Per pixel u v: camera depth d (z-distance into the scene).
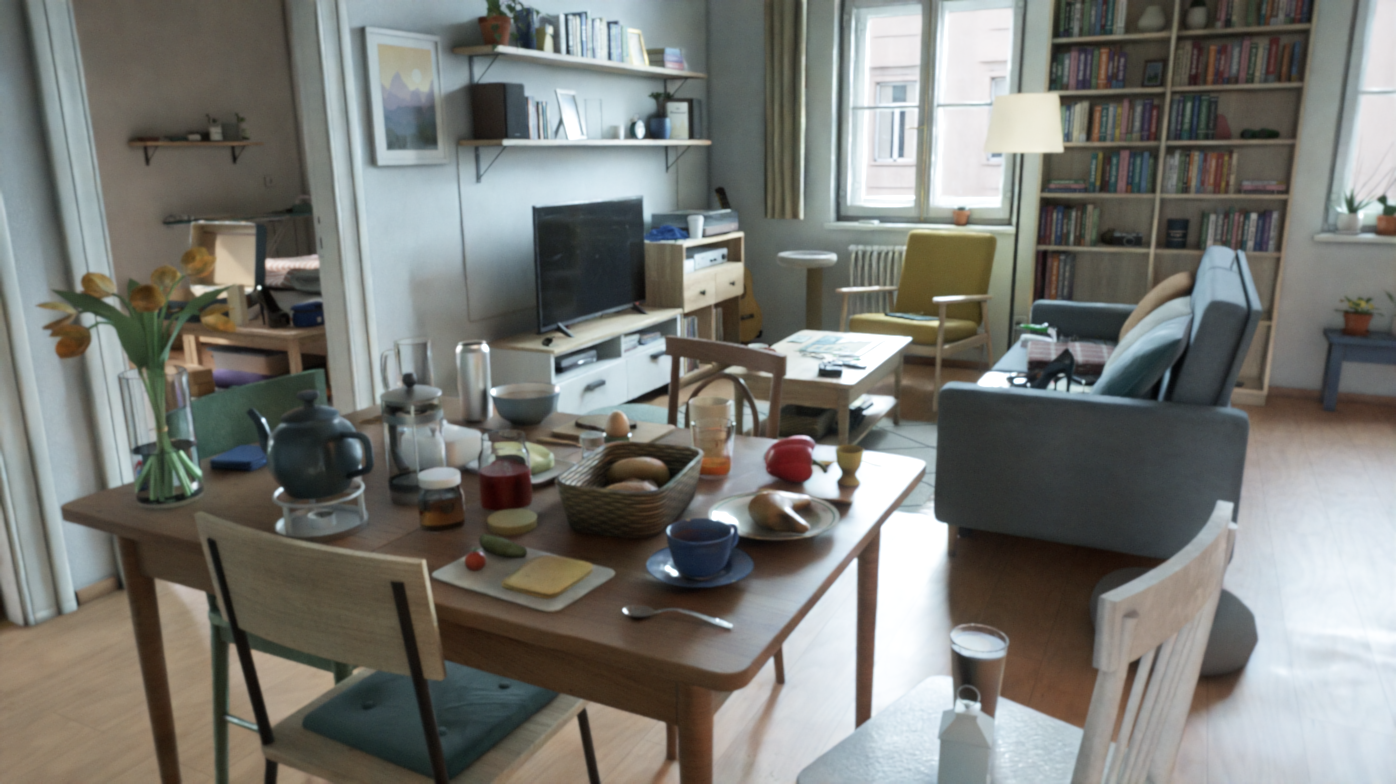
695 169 6.226
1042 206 5.340
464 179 4.288
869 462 1.763
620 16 5.275
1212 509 2.759
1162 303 4.030
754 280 6.412
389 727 1.454
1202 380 2.822
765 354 2.275
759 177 6.239
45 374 2.791
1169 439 2.769
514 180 4.600
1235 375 2.780
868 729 1.476
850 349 4.380
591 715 2.329
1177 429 2.754
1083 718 2.293
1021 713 1.513
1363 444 4.334
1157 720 1.206
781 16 5.753
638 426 2.001
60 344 1.440
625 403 5.188
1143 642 1.040
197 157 7.211
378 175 3.839
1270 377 5.180
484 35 4.174
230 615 1.375
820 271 5.890
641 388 4.957
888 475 1.715
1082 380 3.664
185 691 2.457
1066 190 5.176
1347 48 4.849
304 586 1.262
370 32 3.707
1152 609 1.038
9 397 2.698
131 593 1.655
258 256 5.463
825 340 4.581
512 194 4.597
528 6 4.567
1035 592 2.940
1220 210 4.883
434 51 4.024
